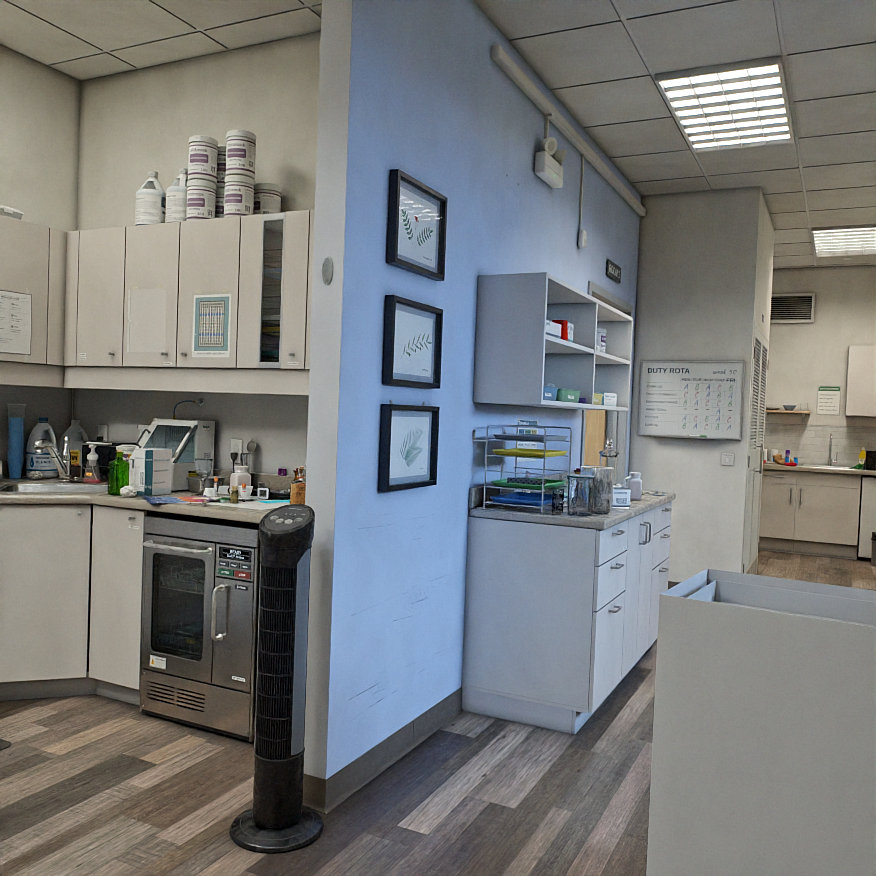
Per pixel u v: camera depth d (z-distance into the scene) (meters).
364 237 2.730
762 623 1.907
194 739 3.212
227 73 3.996
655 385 6.236
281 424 3.874
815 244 7.617
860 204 6.282
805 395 8.888
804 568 7.605
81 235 3.979
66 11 3.642
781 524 8.471
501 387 3.536
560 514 3.499
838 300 8.735
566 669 3.421
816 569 7.576
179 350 3.708
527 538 3.491
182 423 3.945
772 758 1.896
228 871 2.314
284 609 2.462
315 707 2.694
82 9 3.617
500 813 2.711
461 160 3.376
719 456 6.049
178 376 3.738
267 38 3.833
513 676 3.527
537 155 4.134
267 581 2.473
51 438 4.222
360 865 2.370
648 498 4.366
